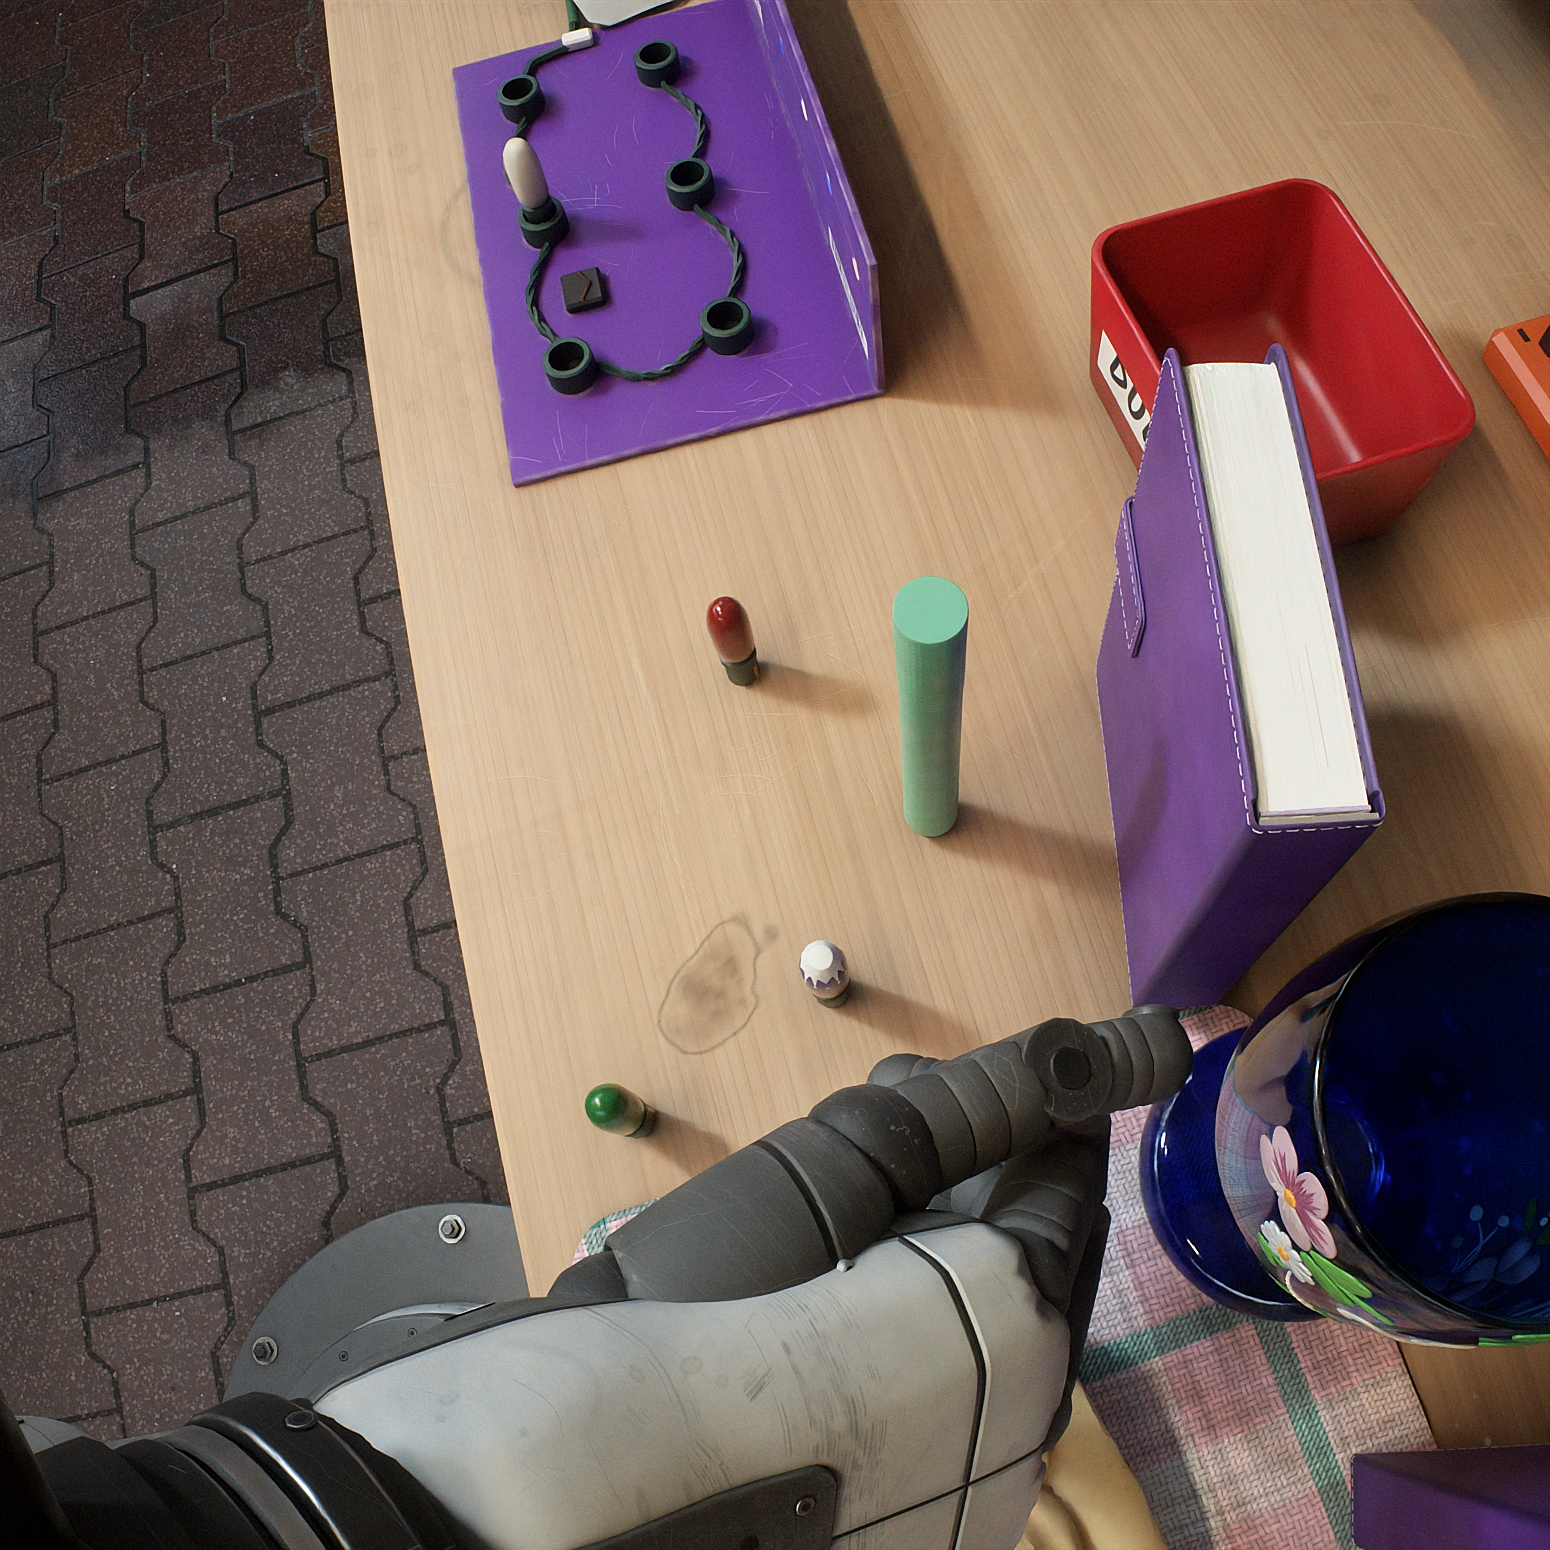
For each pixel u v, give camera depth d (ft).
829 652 1.289
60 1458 0.409
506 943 1.218
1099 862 1.194
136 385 5.299
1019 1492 0.596
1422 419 1.173
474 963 1.215
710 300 1.440
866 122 1.528
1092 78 1.525
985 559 1.309
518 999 1.199
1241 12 1.549
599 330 1.440
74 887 4.527
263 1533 0.407
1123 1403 1.028
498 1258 3.815
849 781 1.242
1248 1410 1.016
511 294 1.471
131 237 5.619
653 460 1.385
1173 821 0.909
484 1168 4.062
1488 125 1.456
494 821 1.261
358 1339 3.471
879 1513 0.540
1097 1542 0.906
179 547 4.979
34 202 5.794
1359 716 0.709
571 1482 0.462
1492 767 1.188
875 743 1.253
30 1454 0.341
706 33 1.596
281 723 4.670
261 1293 3.981
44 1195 4.148
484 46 1.643
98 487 5.129
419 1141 4.112
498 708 1.302
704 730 1.273
